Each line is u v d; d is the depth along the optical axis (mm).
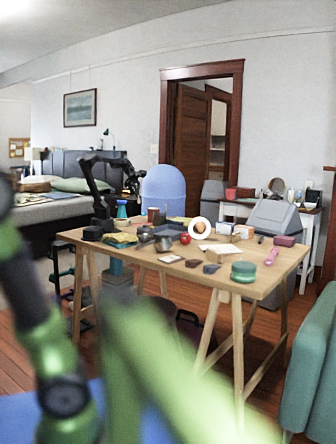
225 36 3271
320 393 1063
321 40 2704
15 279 392
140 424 271
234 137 3402
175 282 3071
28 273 410
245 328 1884
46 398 430
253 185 3382
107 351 241
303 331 1117
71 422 450
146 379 158
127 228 1965
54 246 1971
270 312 2502
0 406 658
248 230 1778
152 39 3840
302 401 1102
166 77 3788
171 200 3227
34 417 641
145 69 3979
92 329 2190
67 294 2159
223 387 1648
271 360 1564
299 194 3003
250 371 1782
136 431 271
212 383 149
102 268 3348
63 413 445
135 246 1607
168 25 3668
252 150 3326
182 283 3053
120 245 1563
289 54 2912
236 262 1242
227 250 1564
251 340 2108
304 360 1080
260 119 3217
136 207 3918
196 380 152
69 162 5020
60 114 5146
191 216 4596
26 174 5663
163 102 3872
